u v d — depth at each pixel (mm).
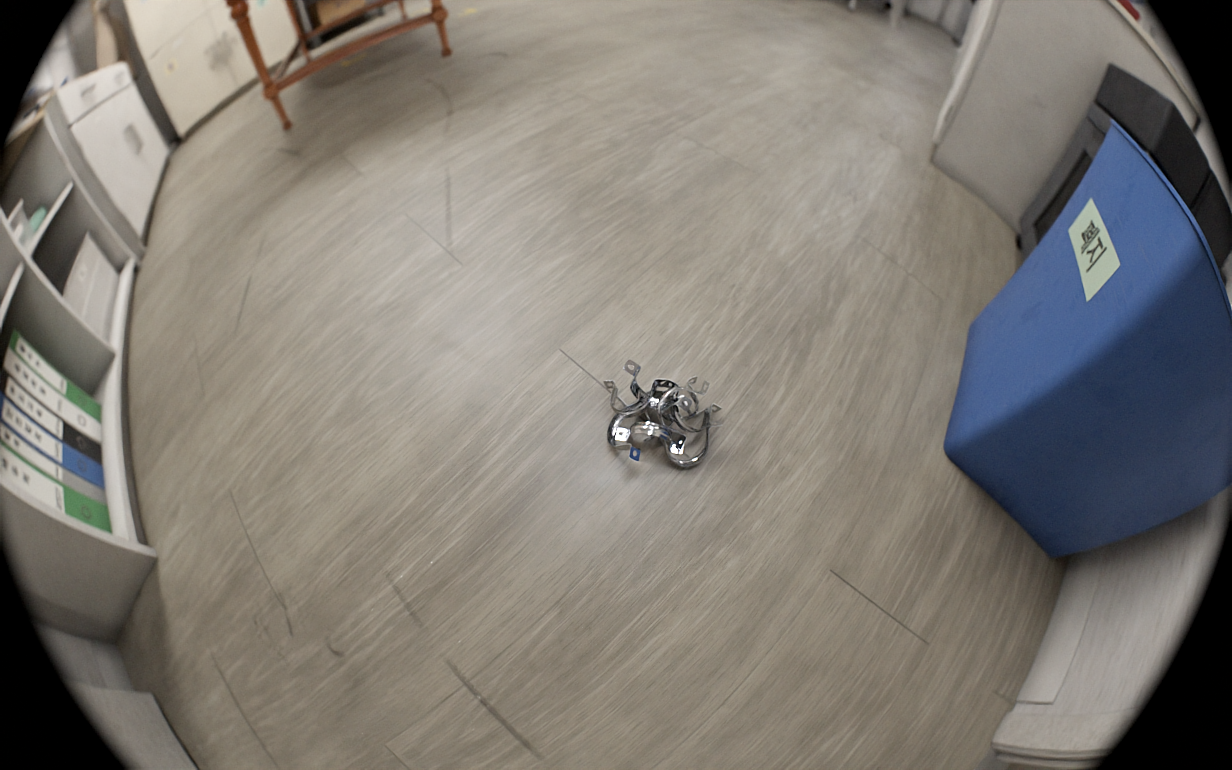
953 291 502
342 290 496
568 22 1097
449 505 361
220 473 352
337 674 257
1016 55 345
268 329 465
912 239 556
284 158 729
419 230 549
